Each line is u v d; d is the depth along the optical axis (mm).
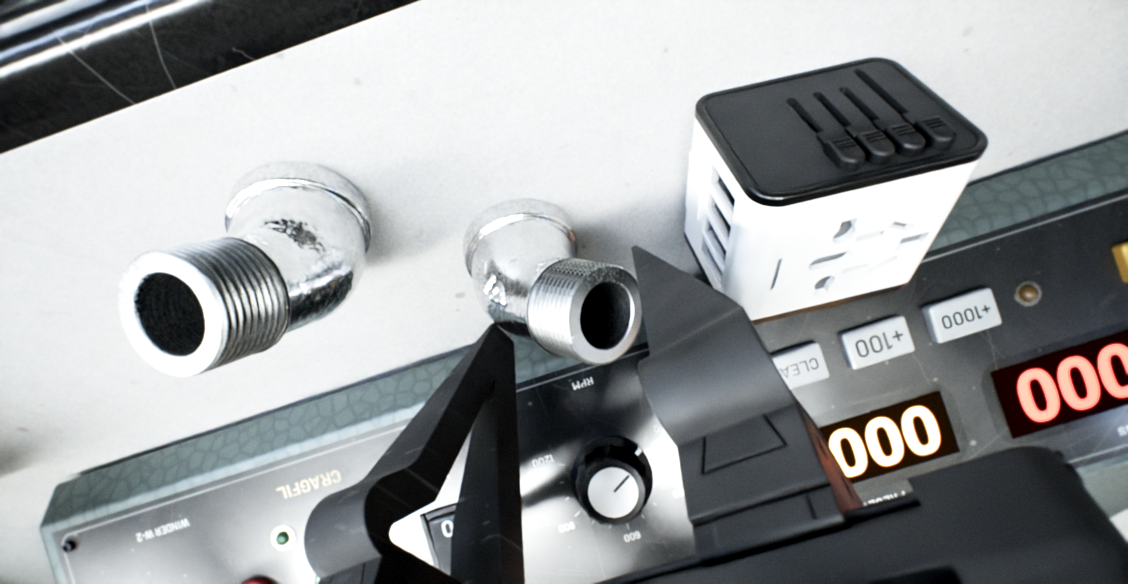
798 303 159
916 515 61
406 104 137
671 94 151
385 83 132
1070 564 51
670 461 197
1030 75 173
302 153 142
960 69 166
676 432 84
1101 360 187
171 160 136
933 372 191
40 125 123
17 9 121
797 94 148
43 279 154
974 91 174
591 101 148
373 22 122
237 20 116
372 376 221
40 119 122
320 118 136
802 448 73
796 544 66
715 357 82
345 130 139
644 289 126
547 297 137
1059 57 170
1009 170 207
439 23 125
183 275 104
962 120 134
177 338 115
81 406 198
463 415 143
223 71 123
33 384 184
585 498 183
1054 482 56
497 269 156
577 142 157
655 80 147
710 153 146
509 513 144
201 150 135
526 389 200
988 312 186
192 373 109
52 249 147
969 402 190
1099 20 163
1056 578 51
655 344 104
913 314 191
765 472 73
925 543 59
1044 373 189
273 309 117
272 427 213
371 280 181
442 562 196
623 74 144
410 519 202
